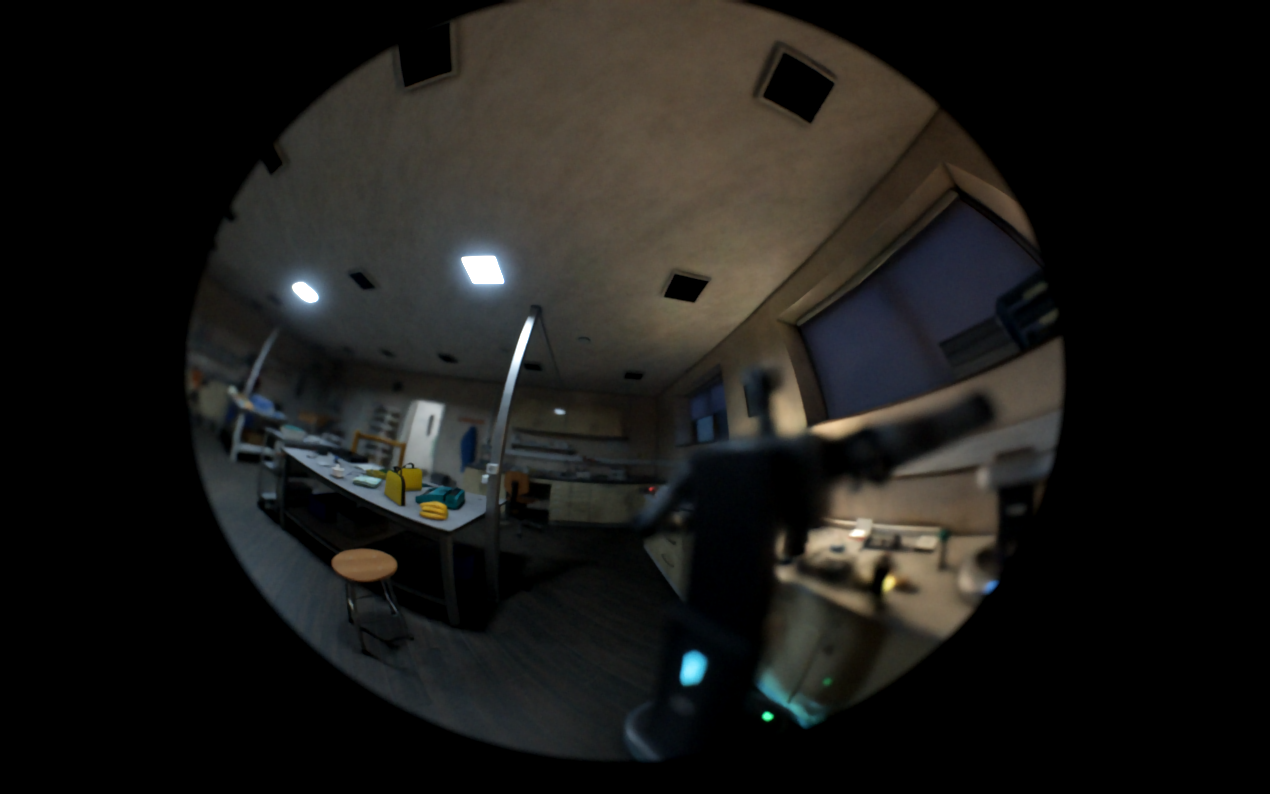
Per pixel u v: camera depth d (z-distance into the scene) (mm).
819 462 277
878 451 217
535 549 1713
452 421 3477
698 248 1170
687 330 2103
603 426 3694
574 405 3769
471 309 1784
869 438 243
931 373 455
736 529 262
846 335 1001
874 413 656
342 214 472
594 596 1010
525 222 991
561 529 2459
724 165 625
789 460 319
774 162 537
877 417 636
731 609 182
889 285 650
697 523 330
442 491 1029
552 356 2796
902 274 551
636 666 347
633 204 909
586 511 2759
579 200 882
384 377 3447
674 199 861
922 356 506
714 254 1199
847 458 259
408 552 897
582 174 731
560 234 1102
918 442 169
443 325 2017
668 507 535
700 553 293
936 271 349
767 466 266
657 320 1973
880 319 747
